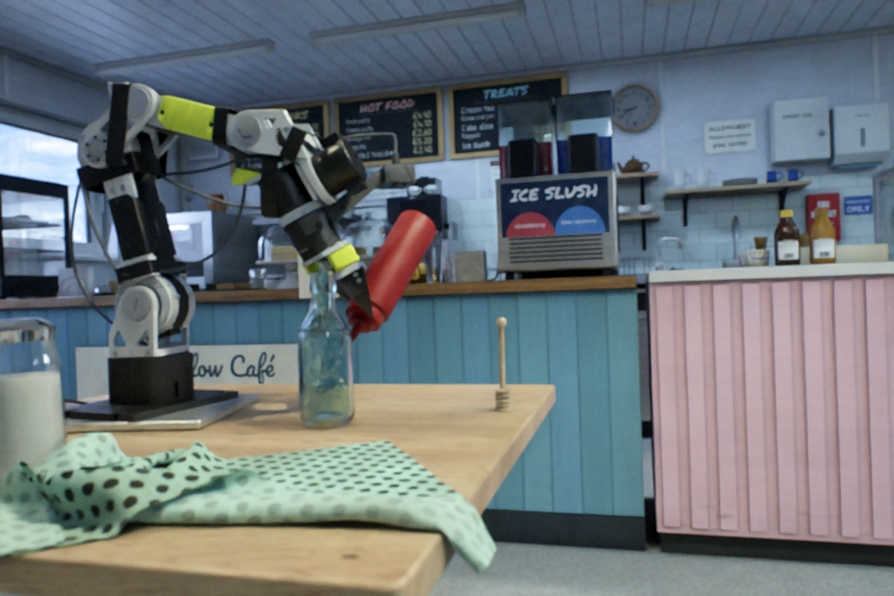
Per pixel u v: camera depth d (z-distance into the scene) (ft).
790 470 6.887
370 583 1.133
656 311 7.229
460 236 15.394
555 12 12.009
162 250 2.844
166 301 2.743
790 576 6.666
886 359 6.648
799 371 6.876
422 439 2.206
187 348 2.951
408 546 1.287
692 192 13.633
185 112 2.699
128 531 1.427
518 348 7.777
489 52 13.929
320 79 15.288
